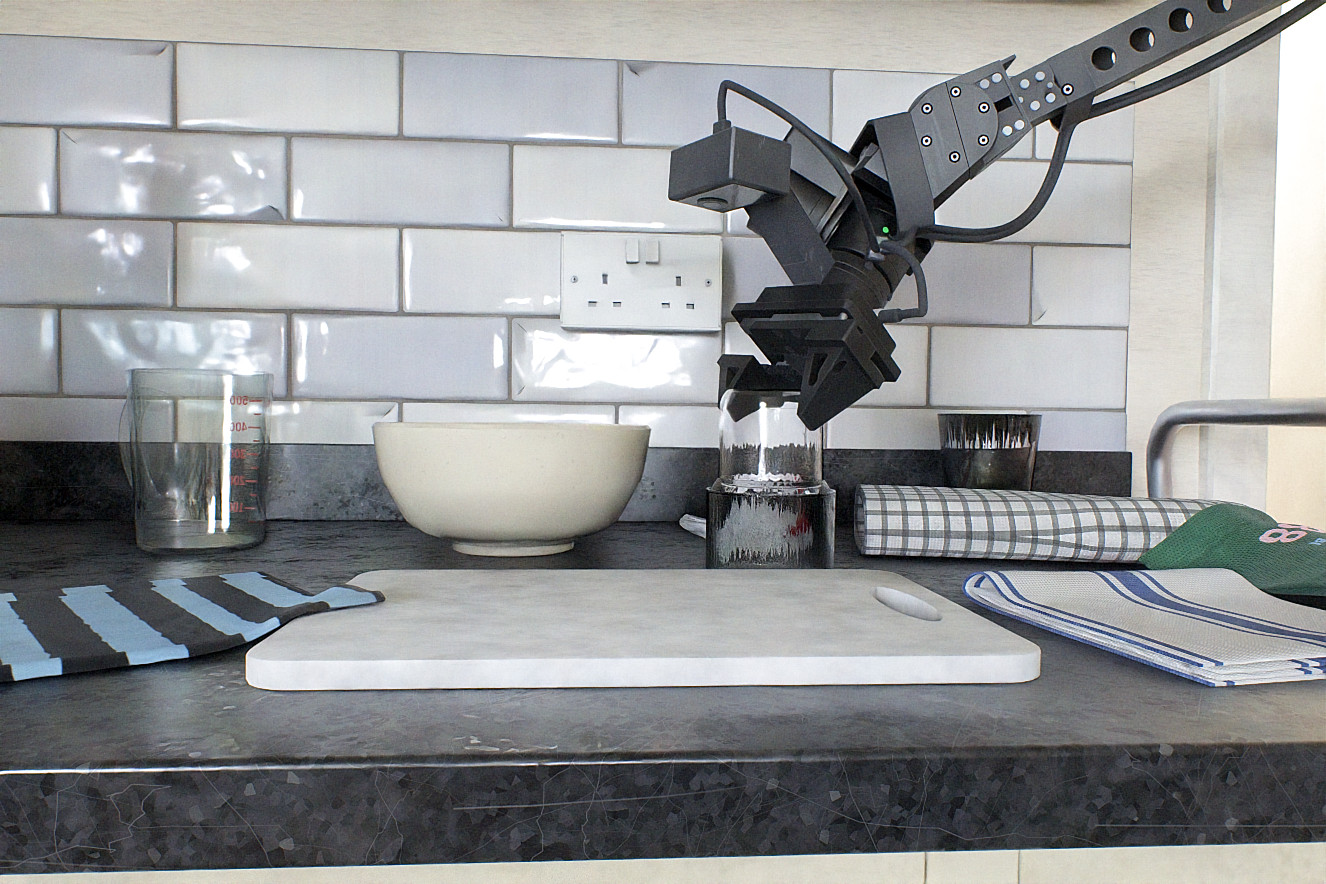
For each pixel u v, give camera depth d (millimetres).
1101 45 630
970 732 300
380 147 871
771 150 568
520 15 883
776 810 280
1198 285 944
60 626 420
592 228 888
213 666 366
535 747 281
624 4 891
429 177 875
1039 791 287
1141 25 628
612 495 648
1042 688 350
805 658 349
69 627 419
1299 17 649
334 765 270
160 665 367
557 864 304
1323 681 364
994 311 920
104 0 854
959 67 918
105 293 855
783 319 613
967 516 655
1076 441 931
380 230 874
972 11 917
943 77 909
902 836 284
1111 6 928
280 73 861
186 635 407
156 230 857
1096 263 927
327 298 871
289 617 401
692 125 892
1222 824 292
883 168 618
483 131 877
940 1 914
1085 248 926
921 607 460
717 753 280
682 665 346
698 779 278
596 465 625
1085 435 931
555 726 301
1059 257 924
